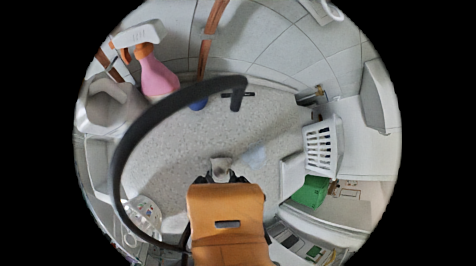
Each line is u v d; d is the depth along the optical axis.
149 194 0.188
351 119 0.419
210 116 0.293
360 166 0.301
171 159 0.239
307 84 0.374
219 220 0.057
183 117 0.261
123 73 0.072
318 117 0.705
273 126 0.386
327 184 0.952
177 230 0.200
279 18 0.063
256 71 0.299
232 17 0.074
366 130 0.243
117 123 0.081
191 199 0.057
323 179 1.095
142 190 0.178
